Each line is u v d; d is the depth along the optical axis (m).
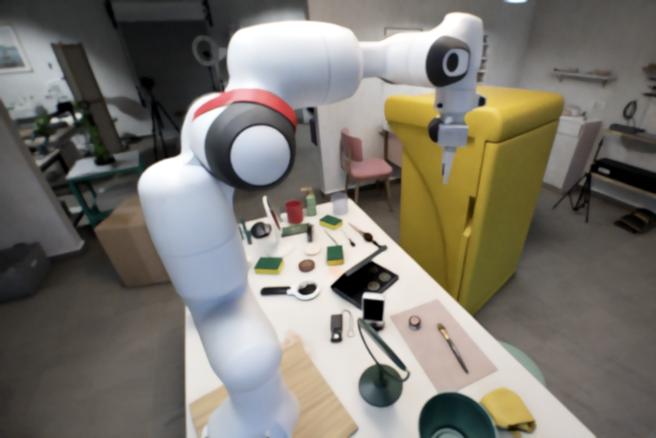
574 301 2.058
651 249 2.585
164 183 0.337
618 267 2.373
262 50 0.339
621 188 3.240
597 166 3.186
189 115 0.379
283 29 0.355
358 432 0.681
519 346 1.751
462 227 1.549
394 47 0.564
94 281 2.202
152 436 1.314
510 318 1.933
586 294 2.115
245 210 3.177
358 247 1.311
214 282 0.407
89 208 2.940
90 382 1.522
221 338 0.439
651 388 1.512
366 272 1.142
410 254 1.991
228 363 0.417
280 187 3.685
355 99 3.028
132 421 1.365
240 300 0.505
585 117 3.289
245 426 0.589
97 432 1.314
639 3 2.674
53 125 3.602
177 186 0.341
